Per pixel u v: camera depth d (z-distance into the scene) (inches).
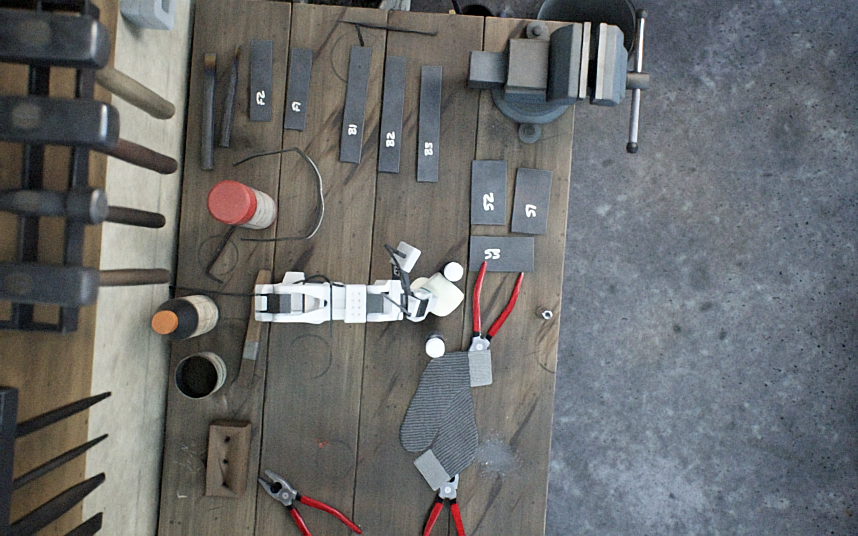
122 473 45.83
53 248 34.09
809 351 86.34
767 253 86.34
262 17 51.71
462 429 51.48
